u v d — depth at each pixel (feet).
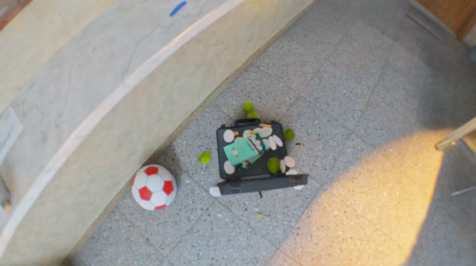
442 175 3.641
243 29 3.572
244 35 3.734
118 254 3.185
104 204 3.209
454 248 2.982
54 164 1.028
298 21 5.292
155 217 3.456
